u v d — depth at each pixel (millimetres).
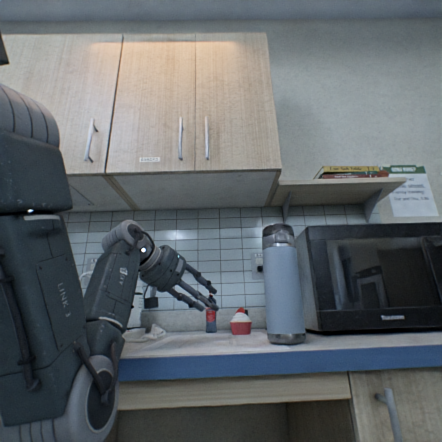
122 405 437
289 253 564
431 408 442
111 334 375
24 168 255
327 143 1336
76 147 908
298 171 1279
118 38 1086
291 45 1564
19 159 251
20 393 256
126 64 1039
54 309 273
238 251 1139
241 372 427
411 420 436
